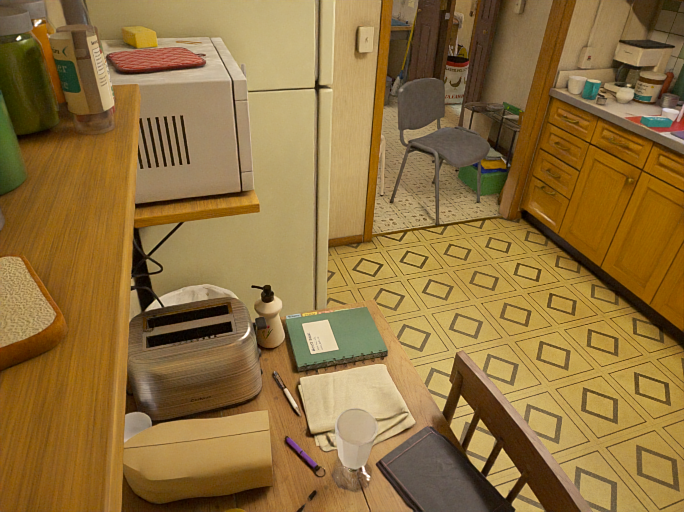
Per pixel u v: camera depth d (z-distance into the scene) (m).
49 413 0.233
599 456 1.792
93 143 0.518
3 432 0.223
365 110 2.489
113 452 0.219
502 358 2.197
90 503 0.197
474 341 2.284
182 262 1.724
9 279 0.297
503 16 3.977
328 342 1.181
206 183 1.056
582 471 1.738
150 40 1.159
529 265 2.832
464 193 3.591
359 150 2.610
